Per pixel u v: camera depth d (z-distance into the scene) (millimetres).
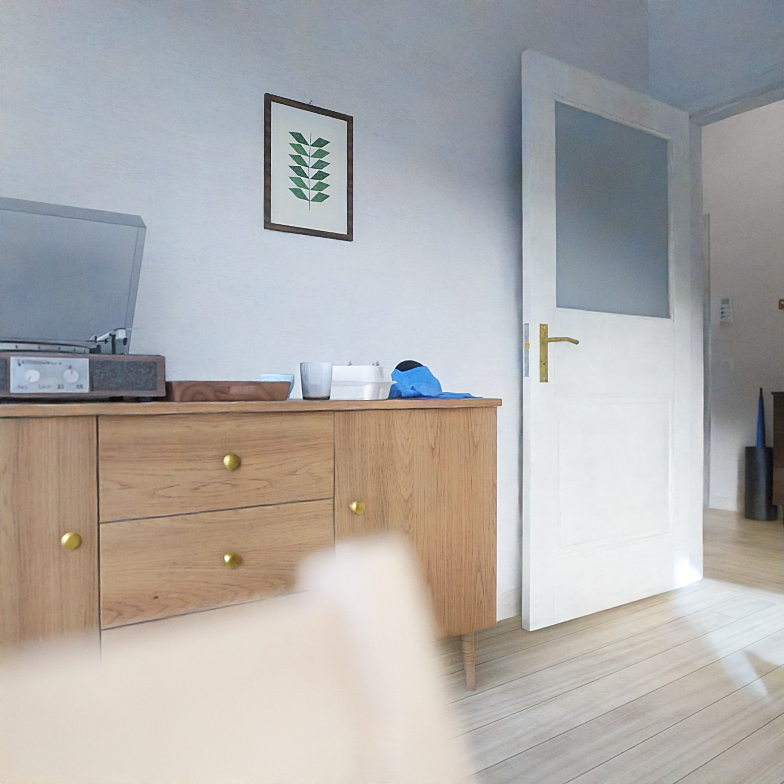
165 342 1727
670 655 2085
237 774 161
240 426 1393
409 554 1654
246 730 167
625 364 2547
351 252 2058
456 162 2305
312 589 215
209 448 1354
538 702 1779
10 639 1144
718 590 2758
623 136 2564
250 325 1865
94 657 155
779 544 3562
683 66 2832
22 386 1169
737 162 4527
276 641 183
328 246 2010
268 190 1876
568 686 1875
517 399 2487
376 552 206
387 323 2139
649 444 2644
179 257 1747
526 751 1534
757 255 4423
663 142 2707
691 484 2867
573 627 2346
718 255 4654
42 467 1174
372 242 2103
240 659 175
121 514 1254
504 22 2439
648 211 2652
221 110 1810
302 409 1465
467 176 2335
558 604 2351
